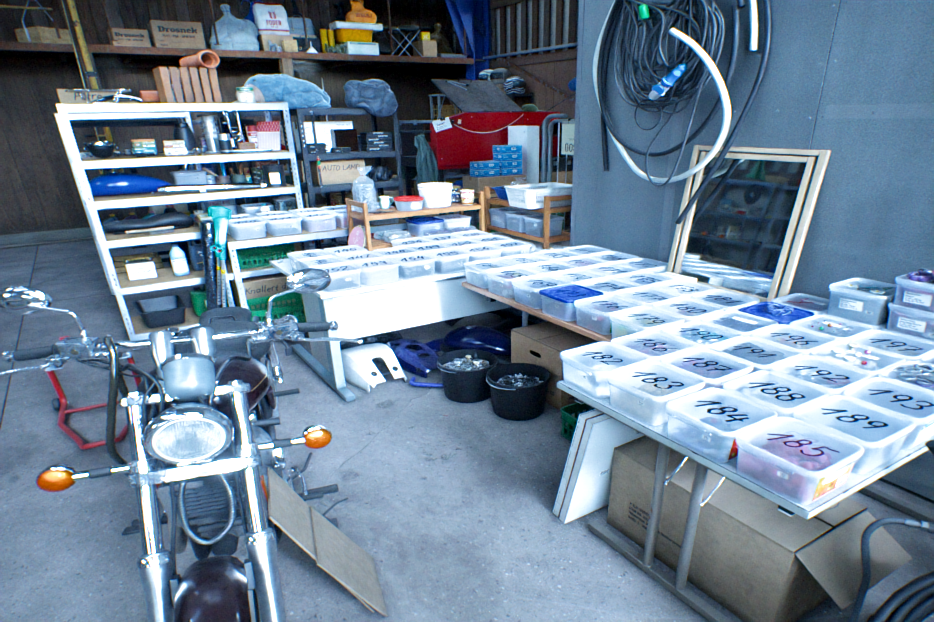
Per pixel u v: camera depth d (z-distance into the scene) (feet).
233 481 4.982
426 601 5.923
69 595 6.049
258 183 12.772
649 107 8.620
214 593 3.837
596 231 10.927
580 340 9.768
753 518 5.354
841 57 6.788
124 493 7.715
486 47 27.382
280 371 8.402
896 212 6.752
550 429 9.181
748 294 8.234
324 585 6.144
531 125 21.633
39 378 11.257
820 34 6.905
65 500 7.584
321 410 9.880
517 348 10.310
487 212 13.864
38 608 5.891
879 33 6.417
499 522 7.080
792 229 7.608
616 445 6.566
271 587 4.348
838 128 7.022
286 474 6.329
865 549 4.631
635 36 8.385
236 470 4.485
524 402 9.258
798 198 7.494
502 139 21.230
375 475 8.055
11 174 23.159
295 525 5.333
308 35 24.548
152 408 4.468
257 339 5.119
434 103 31.087
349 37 24.564
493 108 20.778
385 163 30.934
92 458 8.534
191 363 4.429
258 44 23.028
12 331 13.854
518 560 6.461
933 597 4.116
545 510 7.285
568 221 25.470
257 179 13.528
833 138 7.099
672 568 6.272
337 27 24.171
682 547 5.658
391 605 5.879
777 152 7.635
